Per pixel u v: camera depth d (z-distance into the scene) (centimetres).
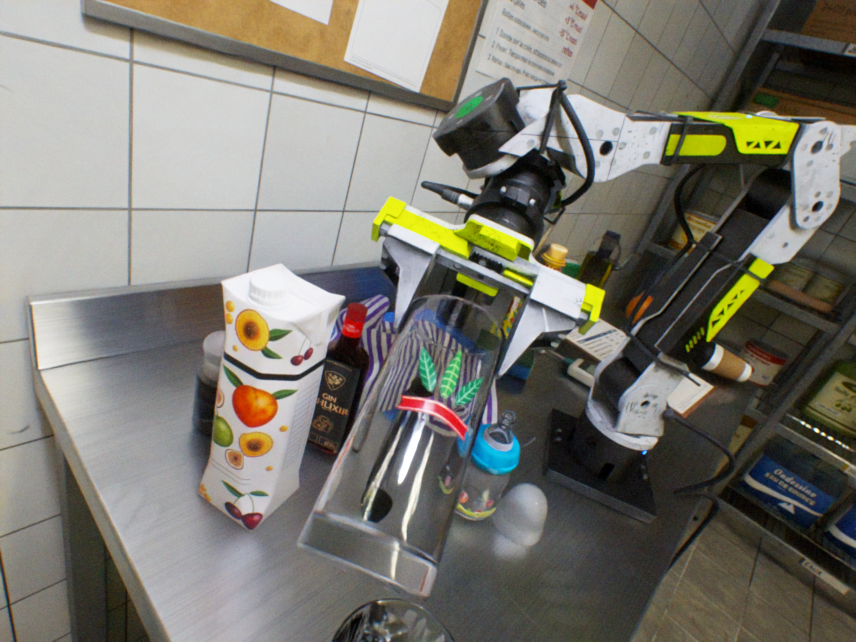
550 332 33.5
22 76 40.3
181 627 33.9
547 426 68.7
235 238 62.8
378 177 75.5
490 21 75.4
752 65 187.0
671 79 137.7
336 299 36.5
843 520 177.4
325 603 38.3
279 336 32.7
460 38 71.6
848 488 199.4
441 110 77.8
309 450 51.8
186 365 57.8
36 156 43.7
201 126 52.6
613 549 52.4
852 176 161.5
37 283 49.1
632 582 49.3
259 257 67.1
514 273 36.2
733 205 50.7
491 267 36.8
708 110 176.7
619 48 107.9
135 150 49.2
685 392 92.9
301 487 47.3
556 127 36.4
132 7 42.4
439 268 95.2
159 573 36.5
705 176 210.4
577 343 98.1
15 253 46.4
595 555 50.9
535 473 59.6
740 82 187.2
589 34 96.7
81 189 47.6
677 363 53.5
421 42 66.7
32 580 67.8
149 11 43.4
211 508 42.5
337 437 50.6
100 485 41.3
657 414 56.6
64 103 43.2
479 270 36.3
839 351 194.2
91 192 48.3
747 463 222.7
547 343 35.9
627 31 106.6
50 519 64.8
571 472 59.3
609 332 109.0
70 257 50.0
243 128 56.0
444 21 67.8
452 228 37.2
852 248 186.5
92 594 67.0
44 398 49.2
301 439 40.9
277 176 62.5
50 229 47.4
